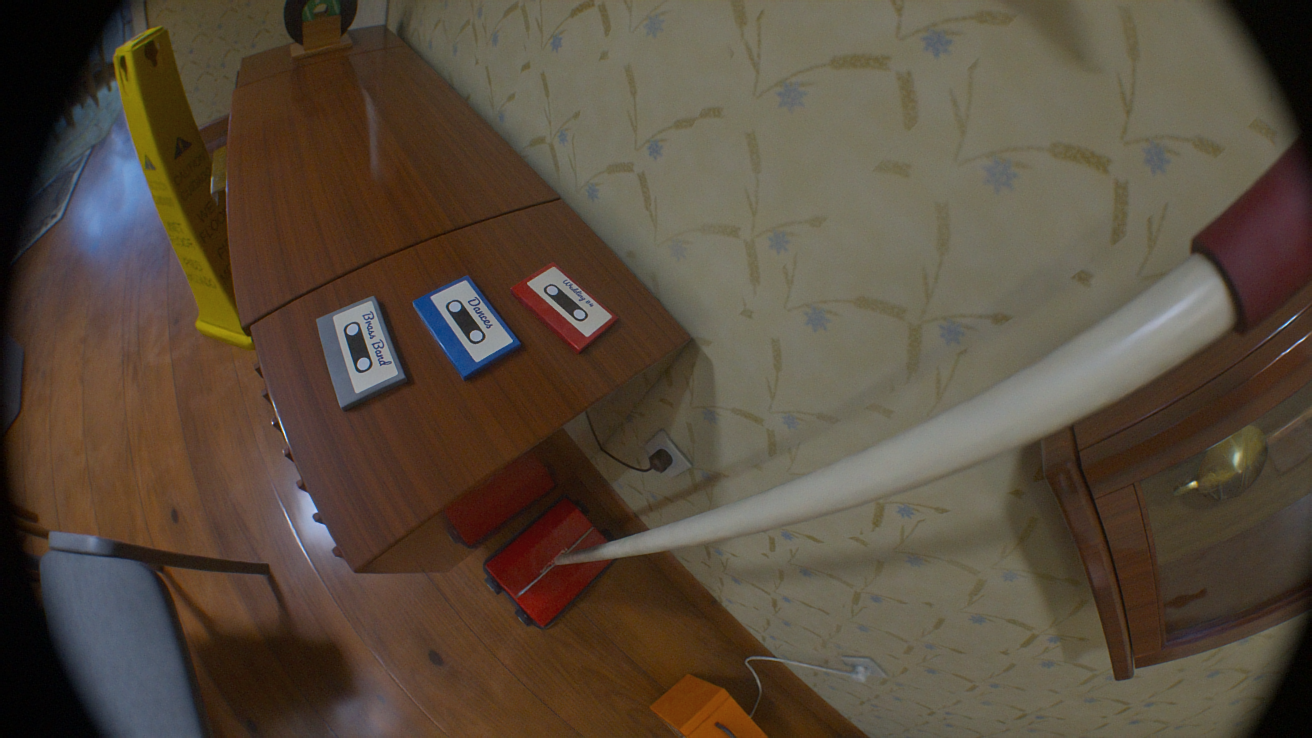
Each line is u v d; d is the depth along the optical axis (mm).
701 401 553
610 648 849
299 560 594
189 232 386
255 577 506
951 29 153
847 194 284
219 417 592
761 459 530
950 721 534
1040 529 280
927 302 284
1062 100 129
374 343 270
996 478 302
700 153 351
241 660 381
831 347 373
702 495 686
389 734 500
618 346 392
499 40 419
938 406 319
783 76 256
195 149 306
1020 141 168
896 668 568
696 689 773
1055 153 154
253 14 491
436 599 728
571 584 836
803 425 449
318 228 289
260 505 588
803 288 361
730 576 794
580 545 887
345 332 260
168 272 566
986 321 254
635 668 845
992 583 348
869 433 390
